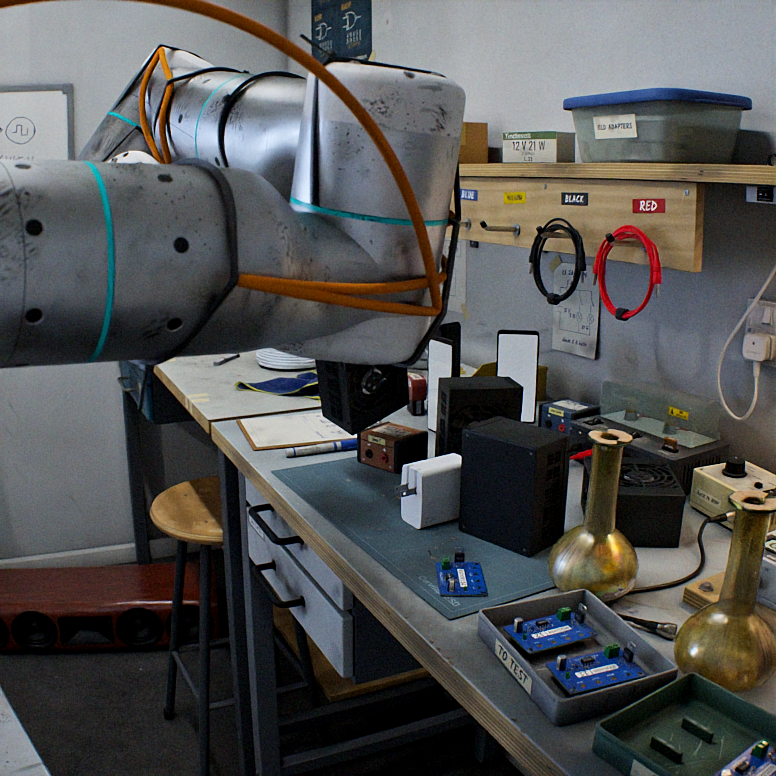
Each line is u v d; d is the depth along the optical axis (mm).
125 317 375
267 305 413
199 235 386
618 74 1239
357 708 1611
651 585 758
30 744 518
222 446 1282
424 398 1354
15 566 2526
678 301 1173
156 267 374
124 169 390
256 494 1246
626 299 1281
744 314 987
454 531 905
